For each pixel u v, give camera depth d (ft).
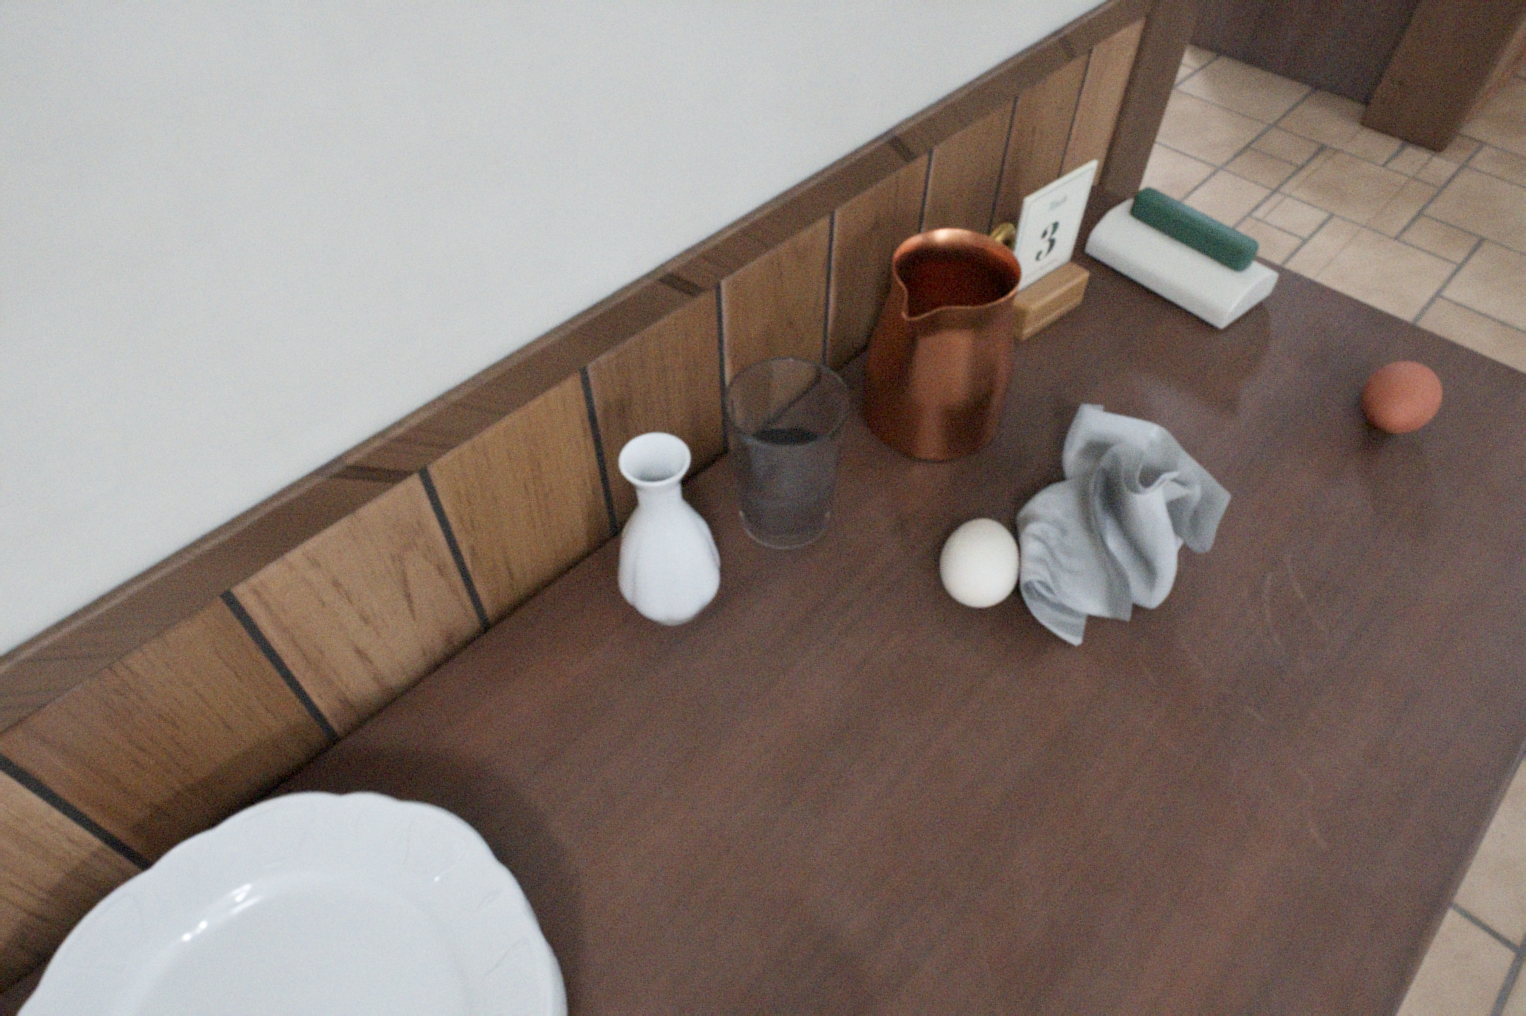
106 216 1.000
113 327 1.065
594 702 1.706
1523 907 4.048
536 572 1.862
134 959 1.296
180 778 1.474
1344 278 6.784
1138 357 2.280
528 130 1.323
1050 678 1.731
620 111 1.423
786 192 1.802
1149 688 1.717
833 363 2.279
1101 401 2.185
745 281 1.845
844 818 1.569
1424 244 7.035
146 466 1.181
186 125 1.009
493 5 1.187
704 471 2.059
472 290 1.402
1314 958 1.428
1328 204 7.369
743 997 1.399
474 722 1.683
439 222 1.299
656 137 1.503
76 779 1.333
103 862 1.452
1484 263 6.885
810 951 1.439
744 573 1.884
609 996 1.401
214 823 1.582
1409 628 1.794
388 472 1.440
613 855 1.532
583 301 1.581
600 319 1.598
